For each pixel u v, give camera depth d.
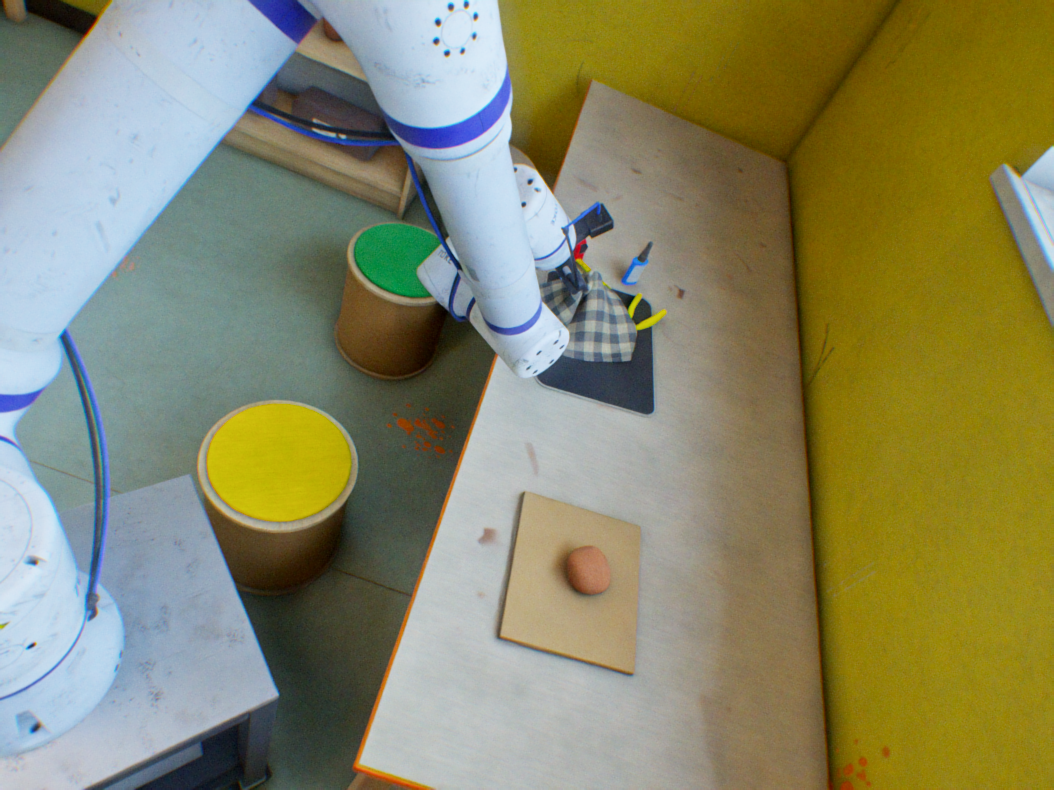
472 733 0.886
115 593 0.829
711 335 1.512
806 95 2.016
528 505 1.099
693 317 1.531
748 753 0.981
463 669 0.930
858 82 1.853
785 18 1.887
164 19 0.524
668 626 1.061
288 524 1.250
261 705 0.814
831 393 1.400
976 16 1.402
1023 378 0.940
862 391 1.297
